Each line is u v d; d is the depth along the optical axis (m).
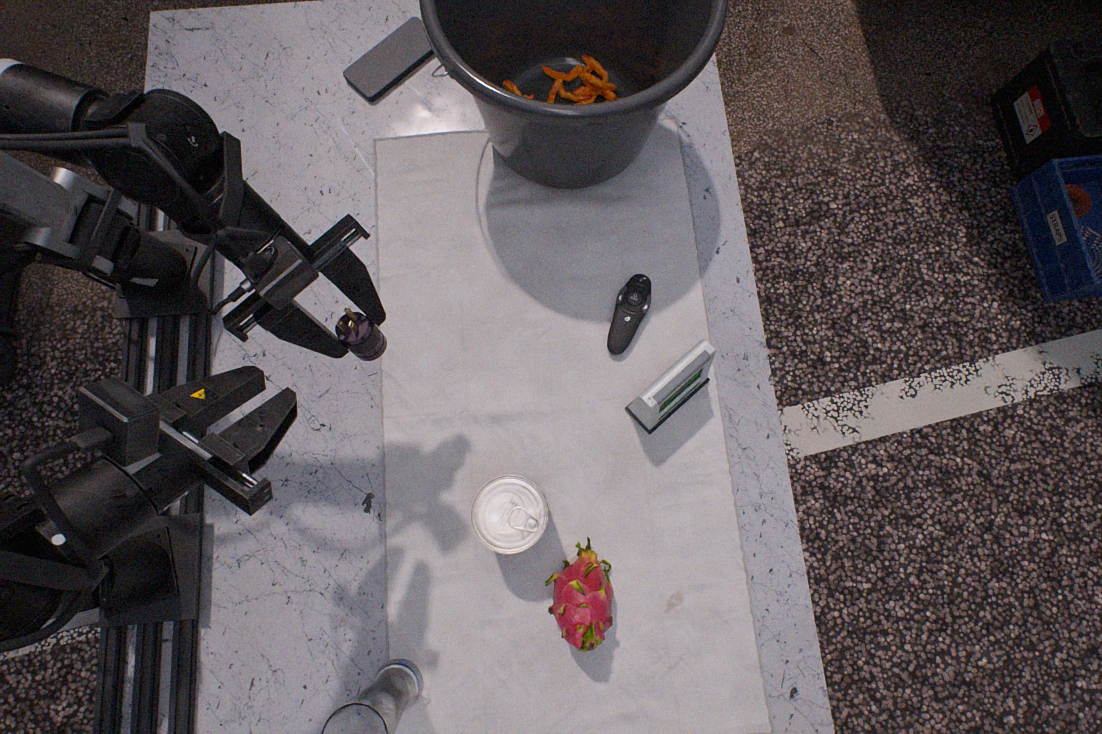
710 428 0.757
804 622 0.706
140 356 0.766
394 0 0.903
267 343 0.779
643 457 0.748
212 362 0.773
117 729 0.669
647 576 0.716
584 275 0.803
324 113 0.858
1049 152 1.675
